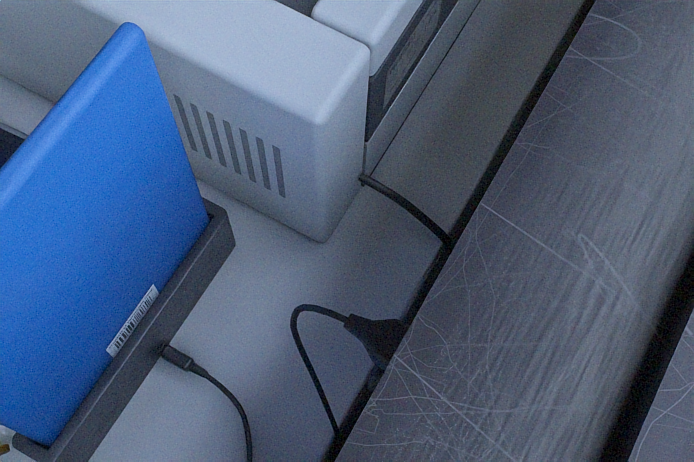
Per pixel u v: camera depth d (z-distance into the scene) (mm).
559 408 269
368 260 616
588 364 275
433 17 568
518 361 275
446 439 265
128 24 375
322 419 570
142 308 534
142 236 480
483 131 659
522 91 673
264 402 574
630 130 309
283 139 489
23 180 347
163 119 432
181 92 509
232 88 467
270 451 562
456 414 268
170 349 573
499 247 291
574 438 266
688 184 301
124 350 529
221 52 464
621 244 292
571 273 287
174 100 525
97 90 365
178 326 587
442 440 265
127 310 514
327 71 460
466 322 280
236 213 629
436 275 723
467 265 288
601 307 283
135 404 573
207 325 595
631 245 291
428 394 270
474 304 282
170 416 570
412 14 512
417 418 267
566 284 286
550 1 707
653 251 291
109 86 371
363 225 627
